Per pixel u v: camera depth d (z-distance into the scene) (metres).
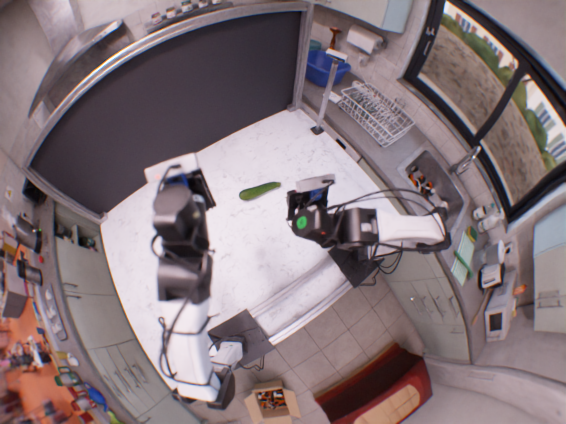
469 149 0.737
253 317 0.635
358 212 0.341
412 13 0.466
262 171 0.915
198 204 0.315
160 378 1.016
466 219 0.764
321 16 1.063
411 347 1.178
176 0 0.737
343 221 0.369
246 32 0.548
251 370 1.187
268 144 0.982
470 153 0.672
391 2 0.405
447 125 0.798
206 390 0.179
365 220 0.333
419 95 0.895
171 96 0.611
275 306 0.678
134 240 0.766
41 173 0.334
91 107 0.399
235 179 0.896
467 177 0.809
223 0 0.954
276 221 0.816
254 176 0.903
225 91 0.751
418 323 1.107
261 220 0.818
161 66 0.483
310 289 0.704
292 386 1.119
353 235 0.330
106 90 0.402
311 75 1.108
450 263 0.670
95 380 0.322
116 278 0.685
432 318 0.917
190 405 0.955
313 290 0.702
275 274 0.729
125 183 0.778
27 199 0.615
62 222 0.976
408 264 1.032
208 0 0.890
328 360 1.217
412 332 1.248
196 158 0.280
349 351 1.240
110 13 0.416
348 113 1.004
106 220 0.800
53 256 0.636
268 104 0.977
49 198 0.796
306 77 1.168
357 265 0.695
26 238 0.416
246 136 1.004
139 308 0.641
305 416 0.948
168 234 0.217
